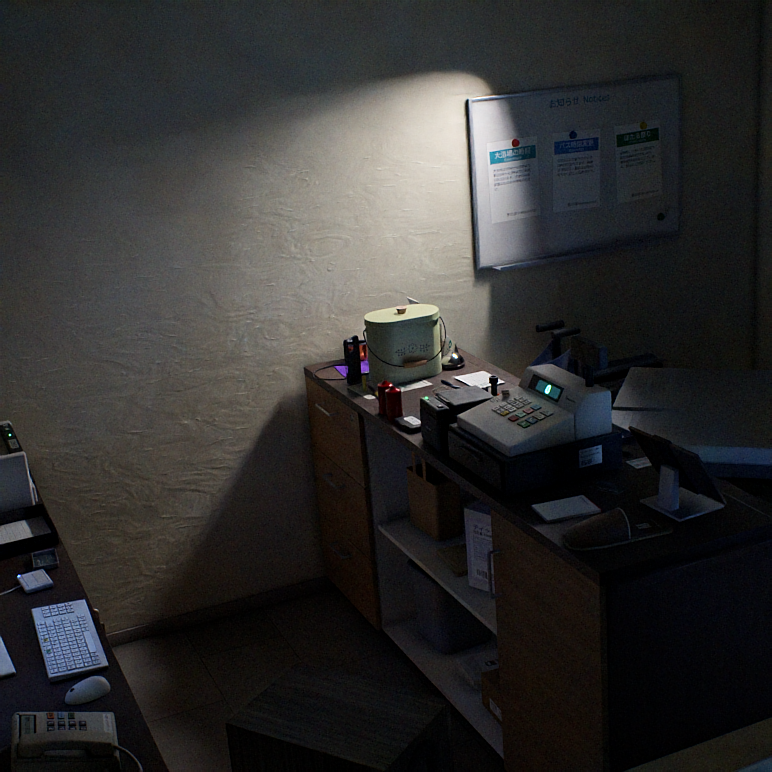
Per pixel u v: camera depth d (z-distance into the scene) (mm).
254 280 4208
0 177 3778
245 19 3957
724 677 2938
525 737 3226
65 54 3760
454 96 4331
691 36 4668
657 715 2880
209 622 4470
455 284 4536
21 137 3772
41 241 3880
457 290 4546
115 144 3894
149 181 3970
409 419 3689
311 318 4334
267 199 4150
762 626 2945
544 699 3074
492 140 4426
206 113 3987
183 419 4238
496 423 3241
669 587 2787
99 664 2768
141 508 4262
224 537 4424
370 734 1774
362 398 3961
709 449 3652
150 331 4105
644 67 4620
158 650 4304
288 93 4081
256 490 4426
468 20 4276
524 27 4371
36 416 4024
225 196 4087
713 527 2869
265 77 4035
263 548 4502
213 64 3953
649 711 2866
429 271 4477
